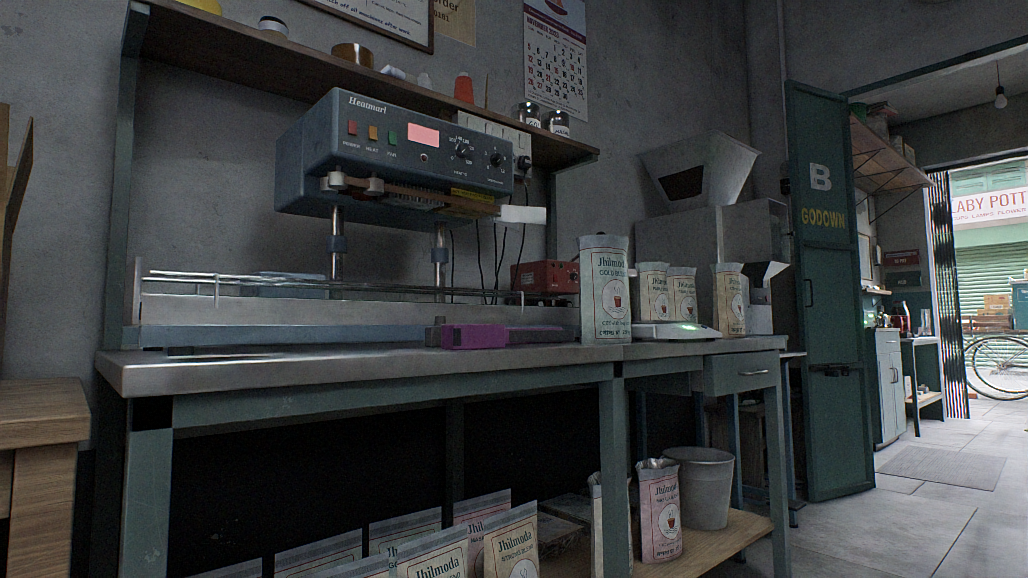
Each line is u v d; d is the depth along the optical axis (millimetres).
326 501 1335
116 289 1046
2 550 944
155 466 561
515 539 1061
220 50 1101
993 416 4707
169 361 598
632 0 2456
